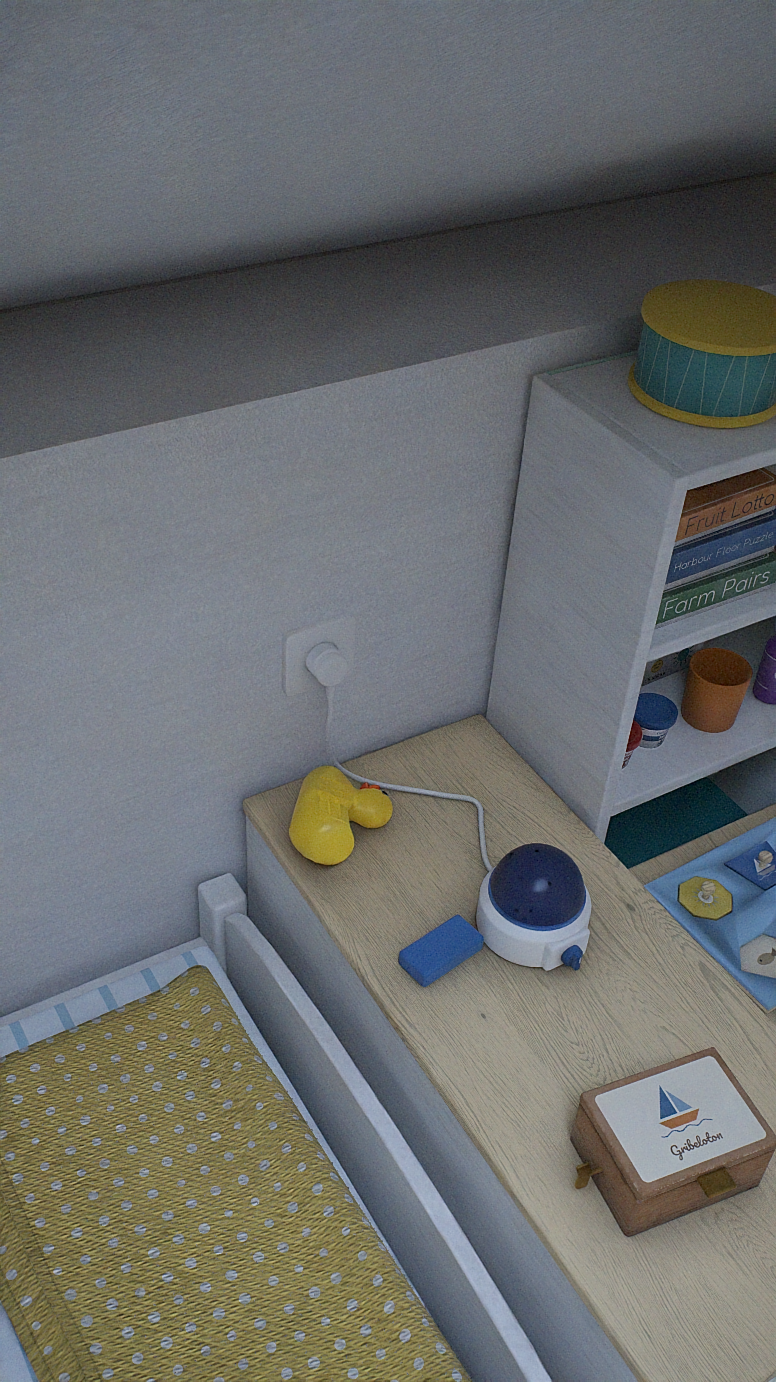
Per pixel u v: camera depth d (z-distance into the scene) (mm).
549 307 1356
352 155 874
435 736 1552
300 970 1467
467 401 1305
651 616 1272
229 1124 1311
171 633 1285
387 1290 1174
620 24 670
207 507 1218
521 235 1500
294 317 1308
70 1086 1335
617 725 1362
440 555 1416
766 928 1418
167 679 1318
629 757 1479
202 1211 1242
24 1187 1249
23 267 1041
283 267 1400
